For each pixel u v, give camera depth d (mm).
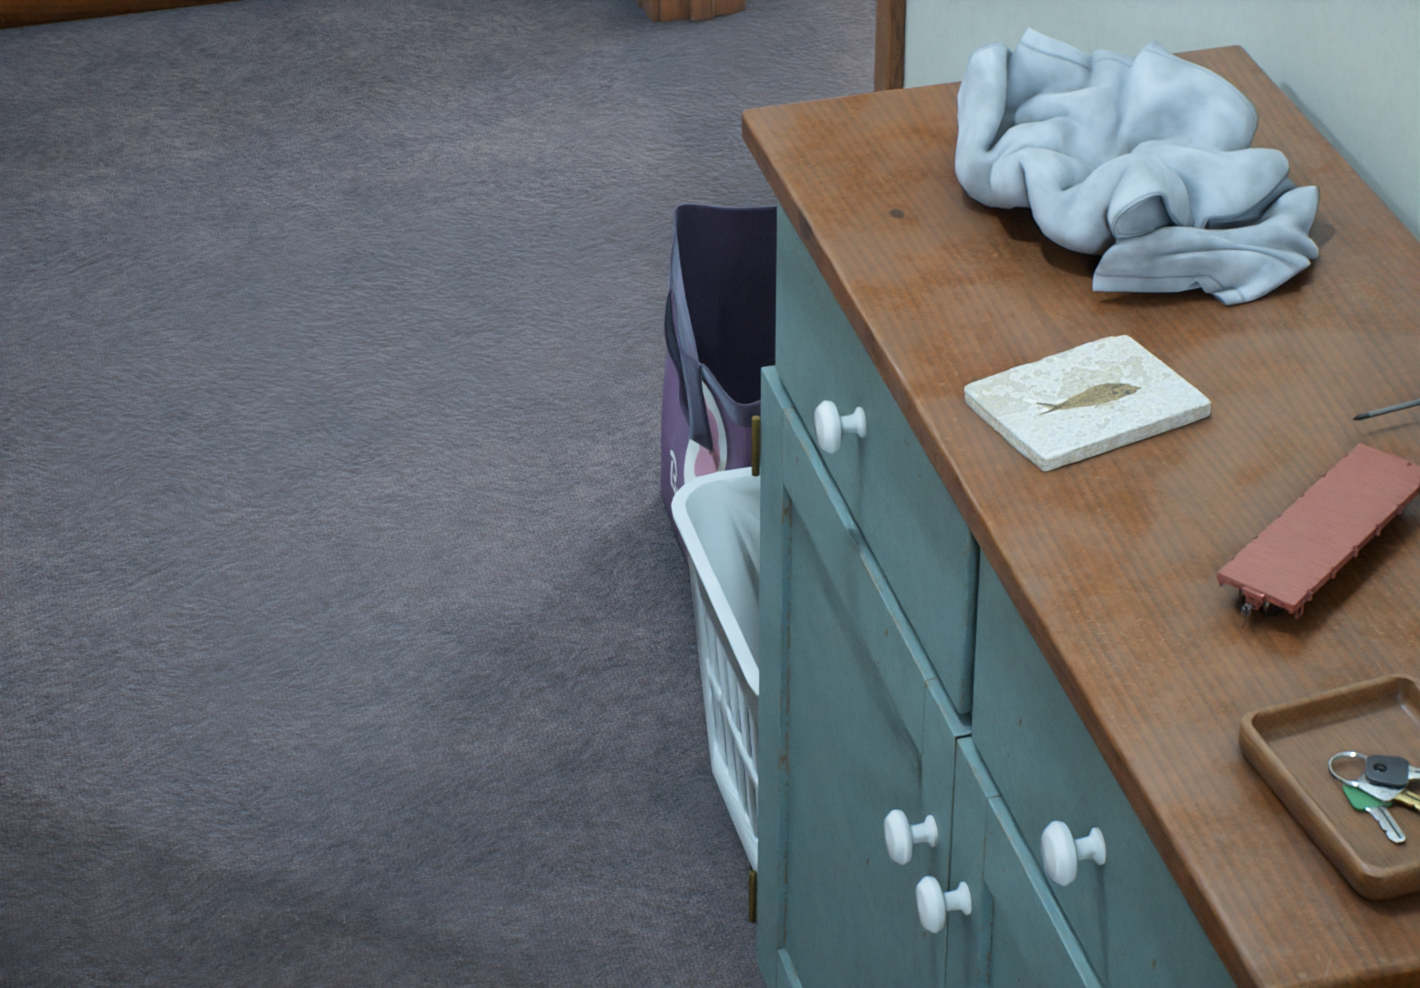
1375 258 2121
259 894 2899
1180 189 2077
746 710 2797
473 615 3255
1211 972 1648
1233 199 2094
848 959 2407
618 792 3017
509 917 2871
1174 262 2061
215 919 2871
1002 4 2998
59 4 4410
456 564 3331
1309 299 2077
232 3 4472
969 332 2045
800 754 2471
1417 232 2208
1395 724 1696
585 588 3293
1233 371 2004
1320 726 1694
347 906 2884
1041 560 1834
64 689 3156
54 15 4416
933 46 3222
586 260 3861
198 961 2825
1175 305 2072
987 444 1936
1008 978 2008
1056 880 1786
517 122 4164
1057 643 1770
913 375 2002
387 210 3969
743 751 2840
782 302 2335
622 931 2854
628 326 3731
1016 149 2135
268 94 4236
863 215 2175
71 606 3273
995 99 2175
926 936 2154
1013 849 1937
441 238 3909
